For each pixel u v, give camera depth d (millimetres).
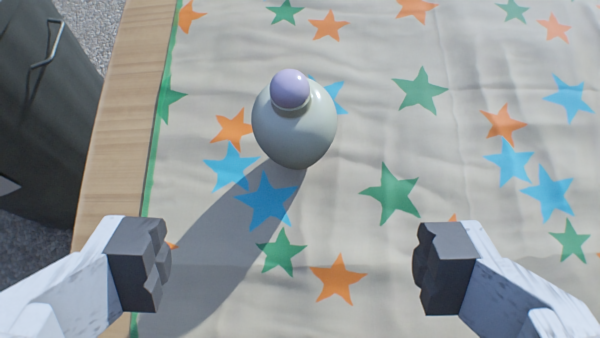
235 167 222
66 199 851
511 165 217
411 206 211
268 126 174
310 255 202
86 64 800
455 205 210
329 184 216
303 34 255
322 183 217
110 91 248
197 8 269
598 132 220
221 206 215
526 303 76
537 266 195
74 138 764
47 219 907
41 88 640
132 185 224
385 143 225
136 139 234
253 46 254
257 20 262
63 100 703
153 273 94
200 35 259
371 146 224
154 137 232
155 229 95
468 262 87
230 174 221
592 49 242
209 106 237
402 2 262
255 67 246
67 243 996
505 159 218
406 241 204
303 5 265
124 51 259
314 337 190
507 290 80
